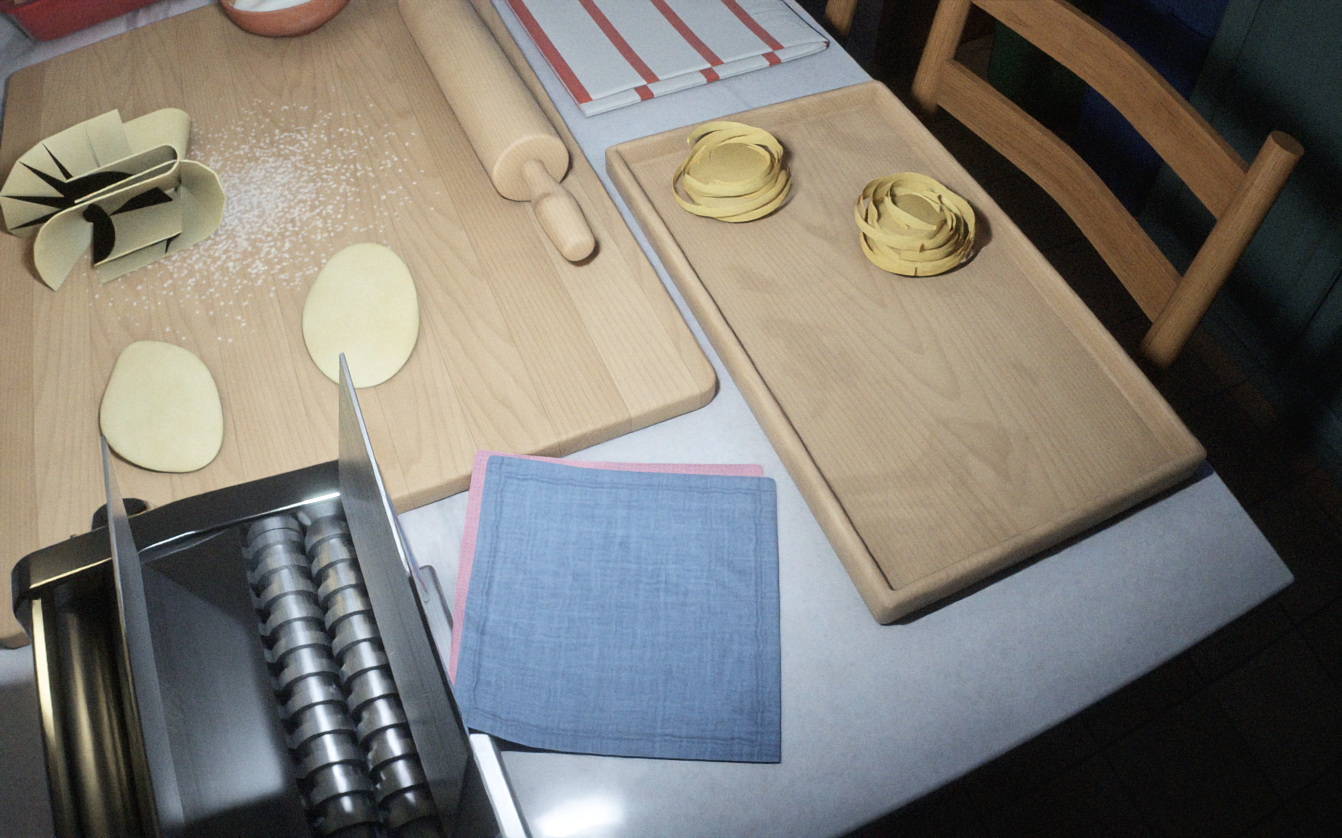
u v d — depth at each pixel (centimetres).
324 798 35.5
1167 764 122.4
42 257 64.3
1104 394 61.9
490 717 48.6
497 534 56.3
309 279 65.9
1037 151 84.3
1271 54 129.2
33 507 55.0
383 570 34.9
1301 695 127.2
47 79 82.1
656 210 71.4
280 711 36.8
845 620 53.5
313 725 37.1
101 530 40.3
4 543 53.5
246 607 38.9
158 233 66.6
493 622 52.7
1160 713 127.0
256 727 35.9
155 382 58.7
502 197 70.5
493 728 48.3
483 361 61.6
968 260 68.8
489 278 65.8
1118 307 171.0
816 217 71.1
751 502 57.6
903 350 63.9
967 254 69.2
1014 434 60.0
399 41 82.9
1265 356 150.3
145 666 33.0
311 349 61.6
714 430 60.9
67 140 64.3
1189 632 52.6
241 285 65.6
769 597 54.1
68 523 54.4
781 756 49.1
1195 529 56.6
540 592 54.2
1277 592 54.1
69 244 67.0
